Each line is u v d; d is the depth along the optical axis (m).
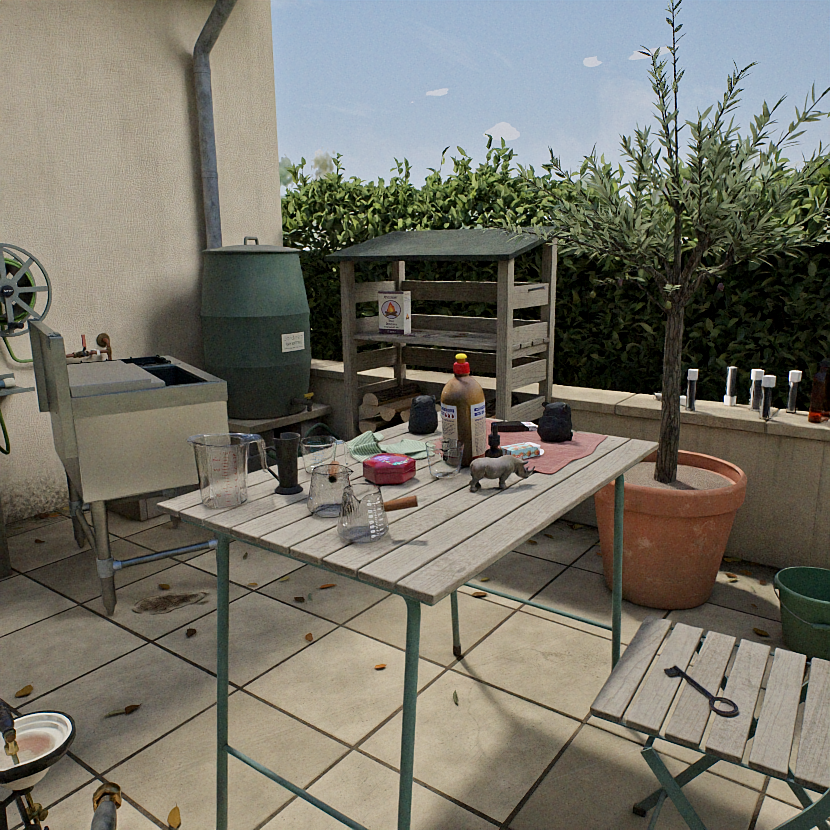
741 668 1.185
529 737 1.717
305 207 4.194
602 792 1.538
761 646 1.250
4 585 2.544
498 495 1.275
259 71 3.923
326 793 1.545
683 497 2.141
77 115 3.152
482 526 1.132
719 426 2.605
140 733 1.748
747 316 2.978
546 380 2.956
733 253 2.101
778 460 2.535
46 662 2.059
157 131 3.473
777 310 2.948
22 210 3.016
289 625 2.246
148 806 1.516
